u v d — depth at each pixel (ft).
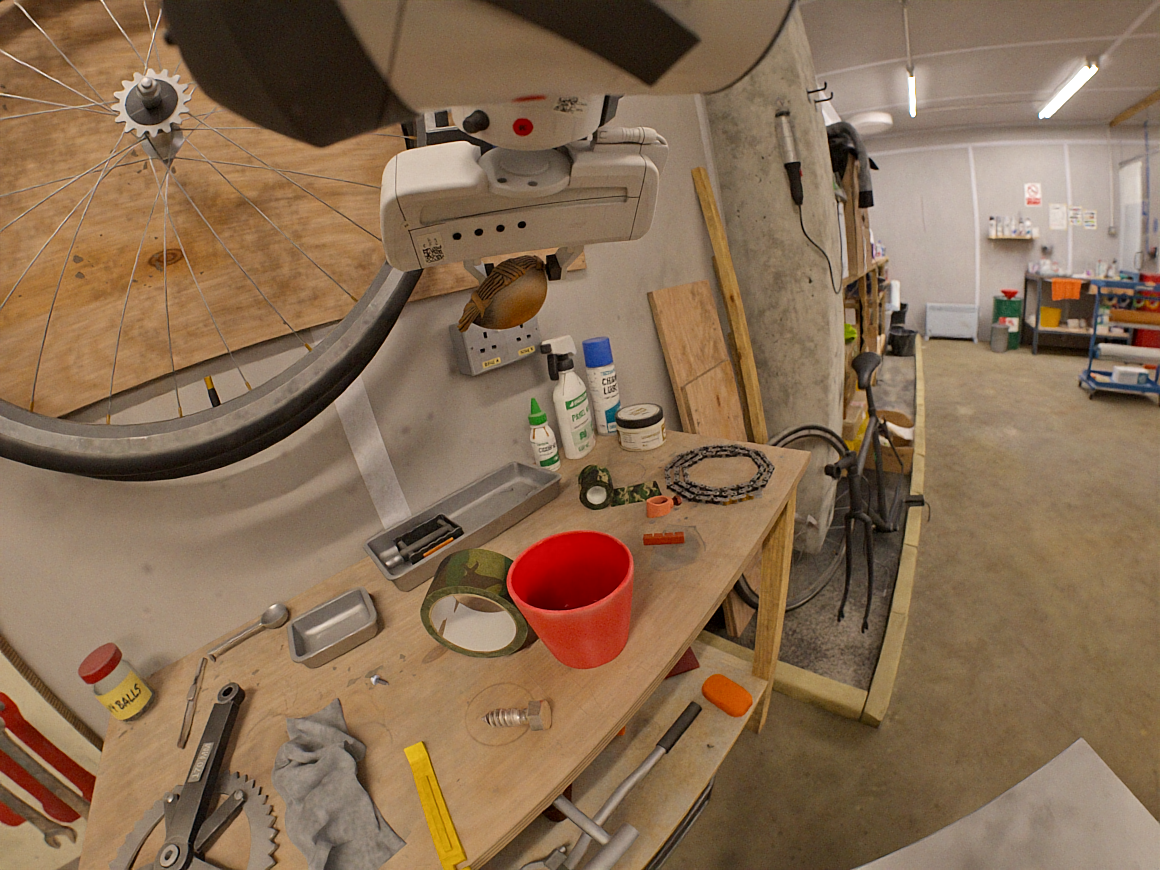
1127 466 3.933
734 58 0.296
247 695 0.910
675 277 3.469
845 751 2.442
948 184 11.373
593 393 2.614
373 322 1.301
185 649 1.041
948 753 2.032
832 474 3.409
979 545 4.046
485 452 2.209
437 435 1.977
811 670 3.272
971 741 2.022
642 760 2.147
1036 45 4.084
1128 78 3.684
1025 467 5.099
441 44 0.205
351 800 0.612
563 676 1.019
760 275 4.126
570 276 2.547
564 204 0.833
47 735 0.482
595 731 0.839
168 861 0.318
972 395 8.260
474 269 0.939
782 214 3.700
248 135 1.062
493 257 2.047
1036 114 7.418
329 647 1.066
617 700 0.920
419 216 0.720
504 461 2.313
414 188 0.638
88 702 0.669
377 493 1.750
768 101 3.273
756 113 3.408
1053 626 2.541
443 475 2.021
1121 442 4.518
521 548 1.657
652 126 3.032
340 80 0.194
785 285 3.979
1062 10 2.816
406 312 1.781
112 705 0.625
